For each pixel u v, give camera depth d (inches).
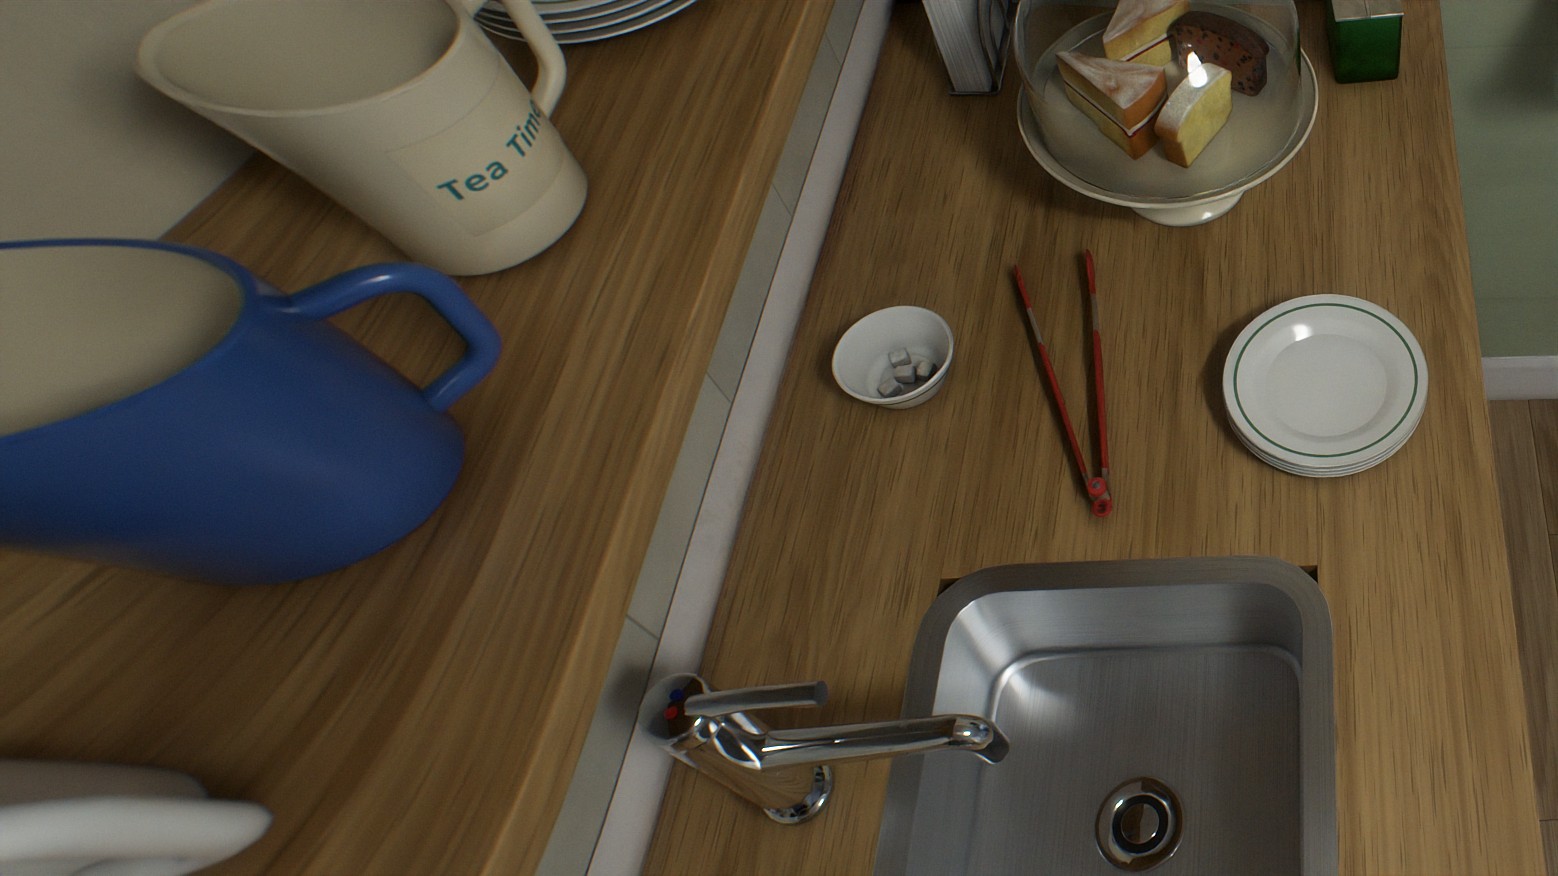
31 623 15.94
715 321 19.66
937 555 35.91
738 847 30.76
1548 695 69.25
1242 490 37.40
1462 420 39.13
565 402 17.87
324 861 14.12
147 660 15.58
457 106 17.22
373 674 15.34
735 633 34.29
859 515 36.66
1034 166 45.70
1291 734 38.20
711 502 34.54
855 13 46.72
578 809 27.84
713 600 33.89
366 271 15.15
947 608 34.86
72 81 19.18
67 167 19.00
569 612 15.87
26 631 15.88
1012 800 36.83
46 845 11.91
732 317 36.31
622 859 28.98
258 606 15.92
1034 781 37.19
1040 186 45.08
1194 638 39.21
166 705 15.25
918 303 41.62
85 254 14.82
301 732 14.96
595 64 22.40
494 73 17.86
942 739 27.37
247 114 16.13
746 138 21.28
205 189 20.23
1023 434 38.51
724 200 20.38
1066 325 41.18
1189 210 43.81
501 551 16.38
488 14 21.39
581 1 21.43
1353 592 35.41
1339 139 46.95
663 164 20.87
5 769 13.47
